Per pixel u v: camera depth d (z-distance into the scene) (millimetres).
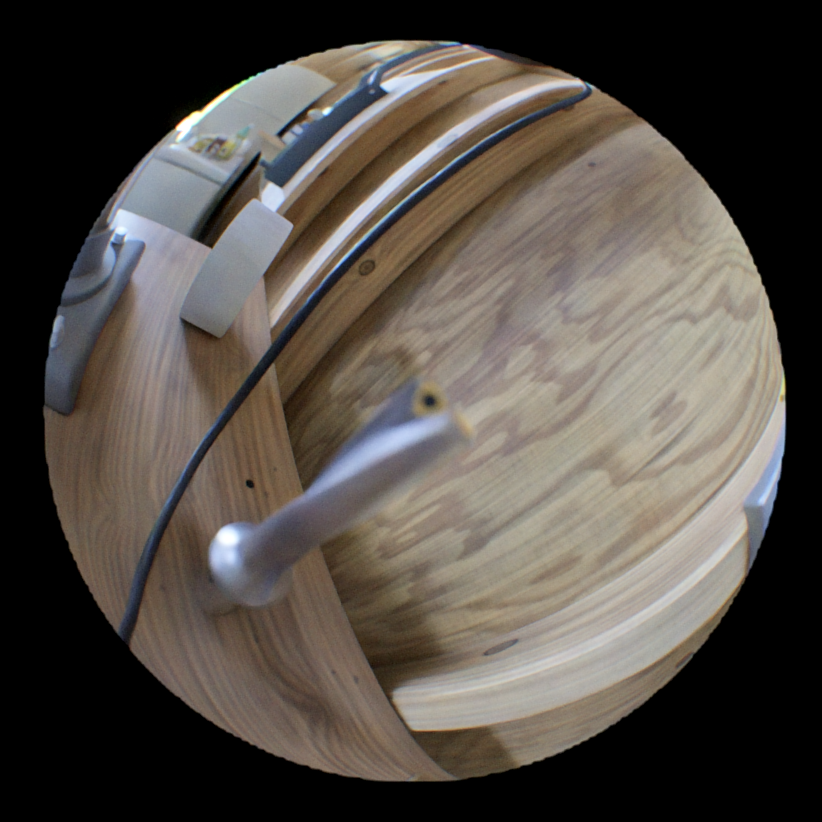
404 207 138
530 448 219
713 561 69
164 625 77
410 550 257
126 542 88
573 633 115
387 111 363
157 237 227
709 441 138
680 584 78
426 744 178
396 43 973
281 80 834
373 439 67
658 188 173
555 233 241
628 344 188
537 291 242
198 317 189
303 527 68
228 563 80
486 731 157
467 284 288
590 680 82
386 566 267
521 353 240
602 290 207
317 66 1135
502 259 270
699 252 150
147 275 192
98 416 106
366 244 143
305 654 124
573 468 197
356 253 144
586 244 220
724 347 136
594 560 170
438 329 296
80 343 83
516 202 275
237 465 180
